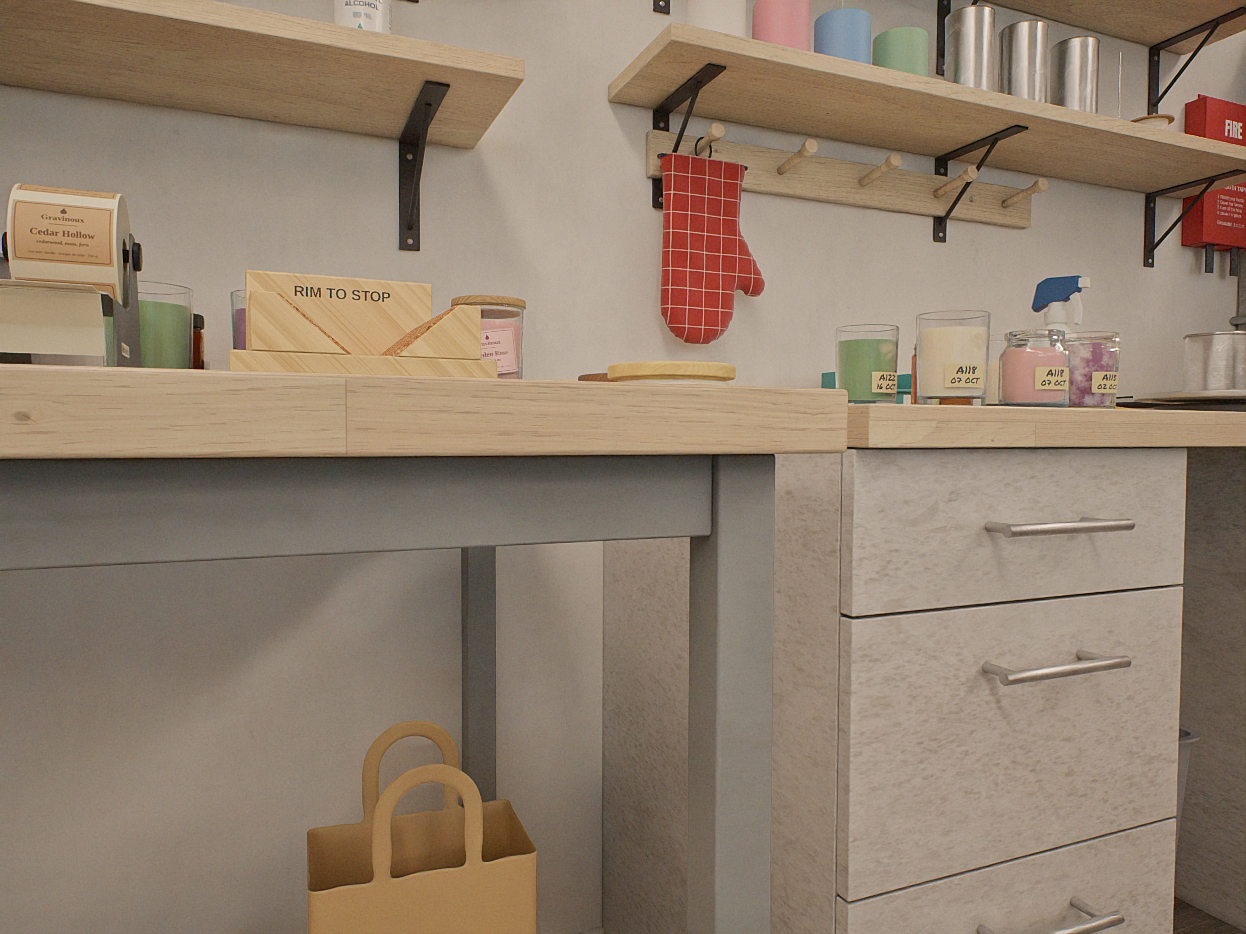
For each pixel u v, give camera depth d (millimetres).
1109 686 882
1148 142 1441
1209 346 1500
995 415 777
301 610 1132
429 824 900
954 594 793
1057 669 791
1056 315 1275
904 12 1489
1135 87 1727
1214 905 1528
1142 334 1762
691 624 531
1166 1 1554
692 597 530
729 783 506
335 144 1127
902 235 1506
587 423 430
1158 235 1770
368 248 1148
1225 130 1771
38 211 582
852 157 1457
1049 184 1642
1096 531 805
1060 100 1475
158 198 1048
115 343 553
